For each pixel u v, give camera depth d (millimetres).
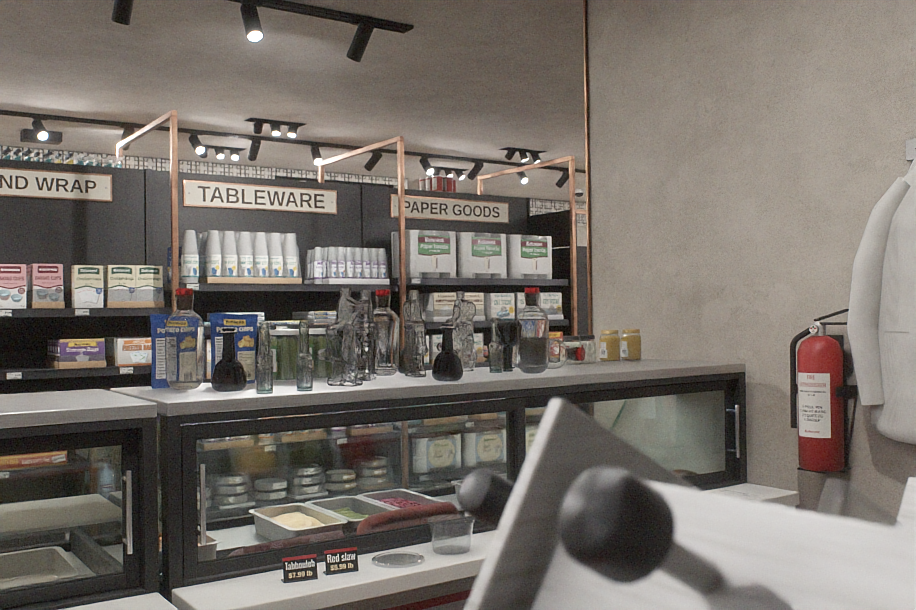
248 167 8119
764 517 406
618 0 3546
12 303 4078
